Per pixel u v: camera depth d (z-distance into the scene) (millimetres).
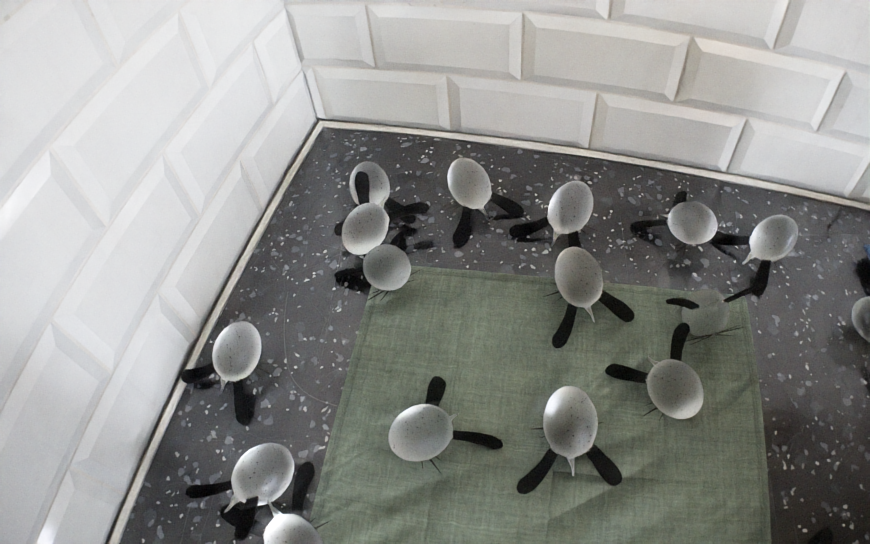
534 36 472
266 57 486
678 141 524
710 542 340
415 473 387
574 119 539
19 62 233
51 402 295
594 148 565
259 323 470
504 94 535
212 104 422
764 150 500
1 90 226
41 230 274
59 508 304
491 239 509
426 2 470
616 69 478
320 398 426
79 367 319
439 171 565
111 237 338
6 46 222
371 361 442
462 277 485
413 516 368
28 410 276
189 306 439
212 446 405
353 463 393
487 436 395
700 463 374
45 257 280
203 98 413
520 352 439
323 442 404
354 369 439
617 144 550
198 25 378
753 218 508
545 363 432
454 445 398
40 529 289
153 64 341
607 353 433
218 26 402
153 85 347
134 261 363
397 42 511
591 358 431
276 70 507
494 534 358
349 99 586
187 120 400
